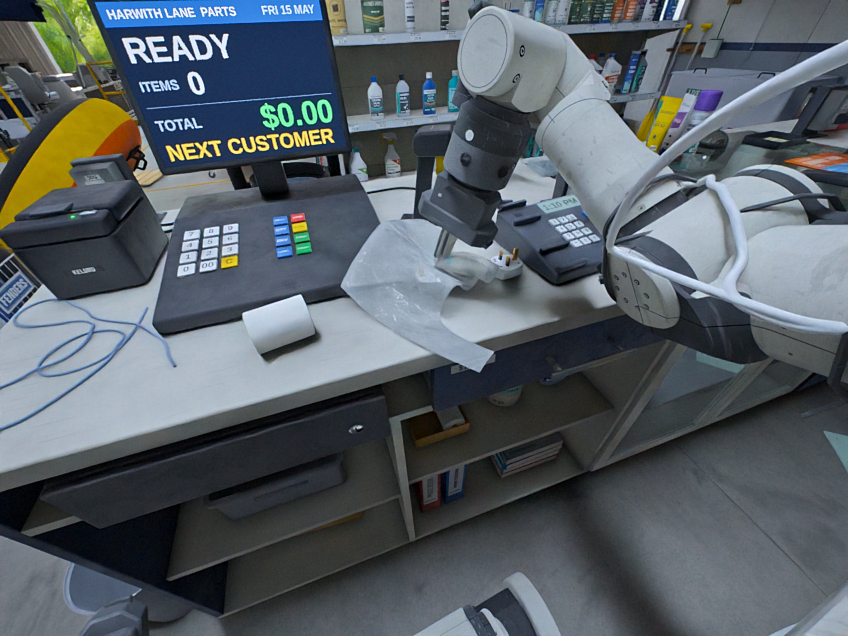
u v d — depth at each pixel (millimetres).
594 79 320
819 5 2679
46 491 385
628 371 849
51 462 360
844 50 90
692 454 1290
